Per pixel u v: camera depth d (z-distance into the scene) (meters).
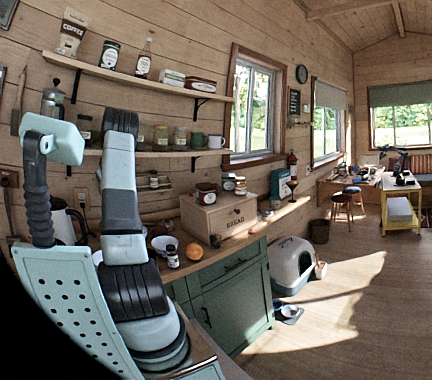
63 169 0.367
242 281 0.630
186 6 1.163
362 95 4.249
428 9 3.118
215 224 0.693
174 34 1.069
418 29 3.985
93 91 0.591
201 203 0.723
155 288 0.138
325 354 0.439
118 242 0.157
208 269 0.516
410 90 3.849
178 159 0.945
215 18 1.391
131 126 0.347
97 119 0.585
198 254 0.498
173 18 1.068
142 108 0.820
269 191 1.587
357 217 2.520
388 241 1.794
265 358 0.369
